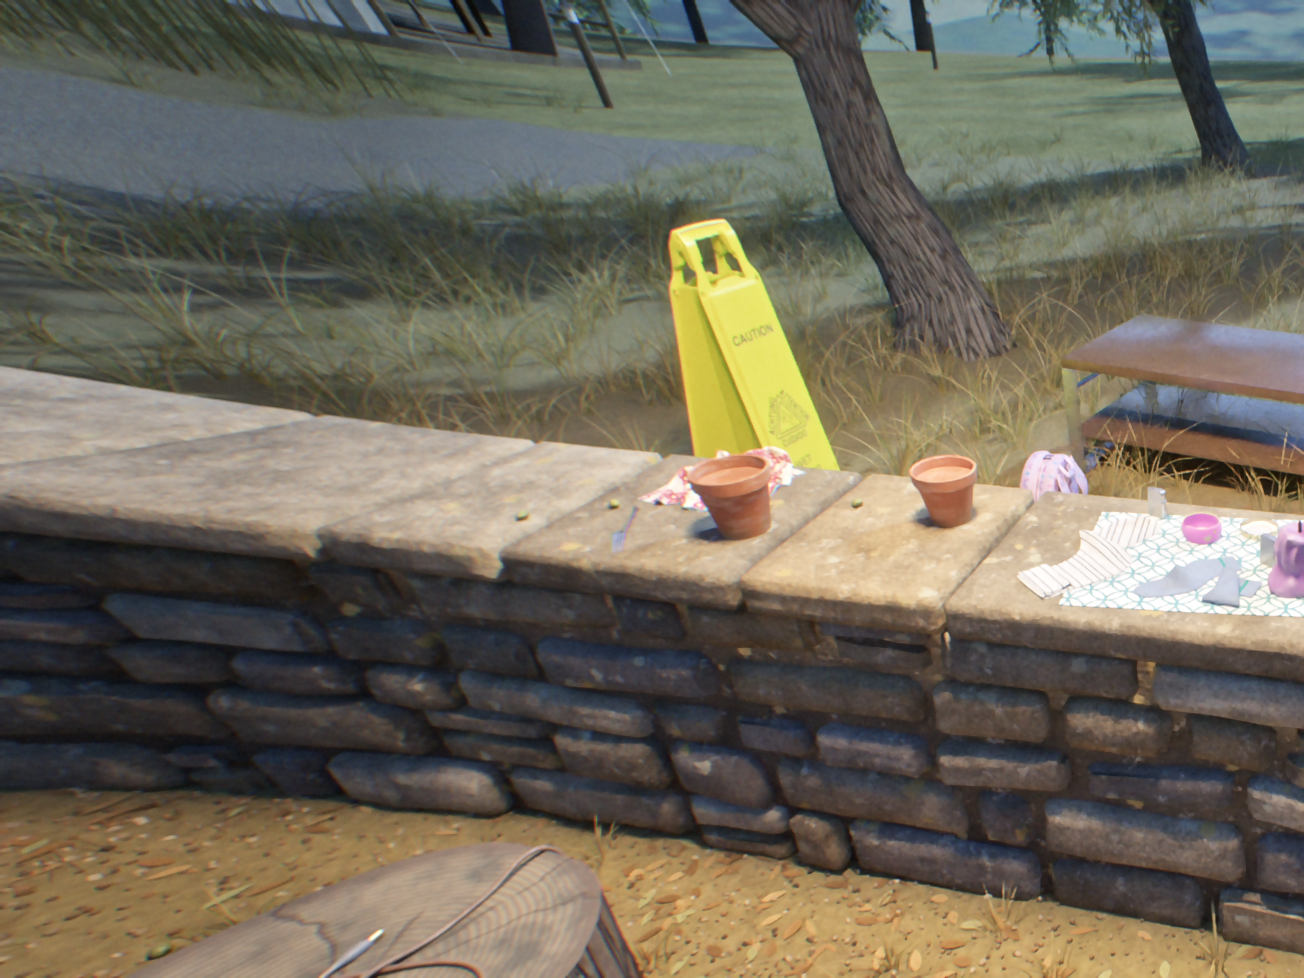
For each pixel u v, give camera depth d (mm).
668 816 2160
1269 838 1815
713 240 3073
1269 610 1613
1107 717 1716
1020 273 6204
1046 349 4967
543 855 1551
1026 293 5398
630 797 2153
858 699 1845
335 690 2126
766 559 1769
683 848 2177
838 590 1685
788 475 2041
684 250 2935
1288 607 1621
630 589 1785
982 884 2041
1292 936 1908
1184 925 1977
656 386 4382
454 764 2228
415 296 5619
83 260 5454
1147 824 1861
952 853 2015
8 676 2259
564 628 1948
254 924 1481
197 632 2104
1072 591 1667
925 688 1825
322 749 2295
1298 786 1698
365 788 2285
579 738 2072
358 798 2309
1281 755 1723
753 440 3211
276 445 2159
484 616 1937
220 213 6323
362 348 4894
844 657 1803
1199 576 1702
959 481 1809
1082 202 7915
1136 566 1738
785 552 1790
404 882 1520
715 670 1917
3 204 5742
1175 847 1869
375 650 2053
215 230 6067
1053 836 1917
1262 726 1686
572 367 4720
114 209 5951
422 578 1926
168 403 2305
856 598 1678
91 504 1919
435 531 1862
